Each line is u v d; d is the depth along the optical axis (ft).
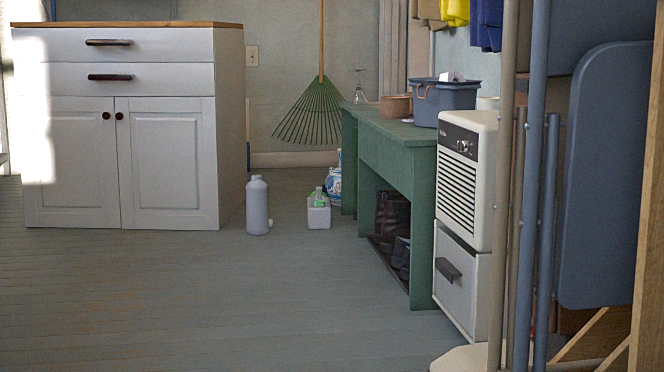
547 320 3.478
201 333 6.314
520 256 3.416
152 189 9.552
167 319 6.625
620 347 3.933
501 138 3.590
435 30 9.575
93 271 7.968
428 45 13.552
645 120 3.259
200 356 5.864
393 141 7.265
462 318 5.881
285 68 13.818
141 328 6.424
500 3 7.381
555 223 3.380
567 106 3.547
